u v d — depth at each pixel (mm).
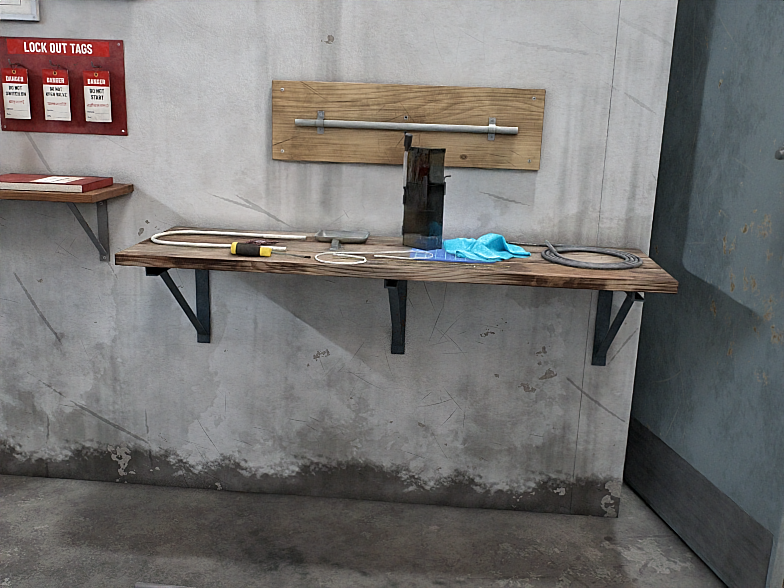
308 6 2127
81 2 2171
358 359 2363
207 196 2277
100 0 2166
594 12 2074
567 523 2382
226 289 2342
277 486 2489
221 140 2234
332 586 2038
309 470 2466
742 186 1993
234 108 2209
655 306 2429
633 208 2190
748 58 1963
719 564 2109
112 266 2352
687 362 2254
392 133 2174
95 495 2448
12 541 2188
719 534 2108
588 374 2318
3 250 2367
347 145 2192
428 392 2371
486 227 2235
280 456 2462
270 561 2137
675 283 1811
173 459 2494
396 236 2262
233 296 2345
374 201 2242
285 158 2214
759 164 1926
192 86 2203
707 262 2150
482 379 2348
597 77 2113
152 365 2421
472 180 2206
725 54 2057
